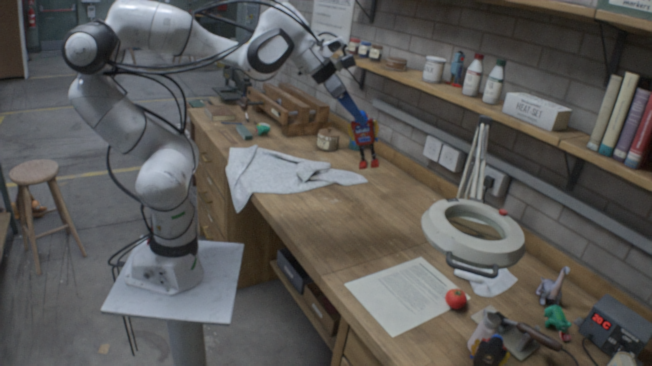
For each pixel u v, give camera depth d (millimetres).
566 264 1142
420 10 1568
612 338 833
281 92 2159
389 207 1451
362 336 912
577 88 1065
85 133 3944
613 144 845
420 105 1657
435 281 1083
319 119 2026
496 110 1129
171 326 1082
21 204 2006
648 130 766
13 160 3175
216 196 2058
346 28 2020
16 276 1941
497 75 1158
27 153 3341
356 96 2044
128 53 8363
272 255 2211
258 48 833
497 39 1282
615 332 826
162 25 767
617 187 997
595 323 875
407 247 1226
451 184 1540
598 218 1030
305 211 1353
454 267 595
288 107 2068
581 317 981
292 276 2037
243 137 1902
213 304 970
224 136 1900
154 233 952
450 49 1469
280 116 1939
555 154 1161
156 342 1761
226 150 1747
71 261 2158
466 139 1470
